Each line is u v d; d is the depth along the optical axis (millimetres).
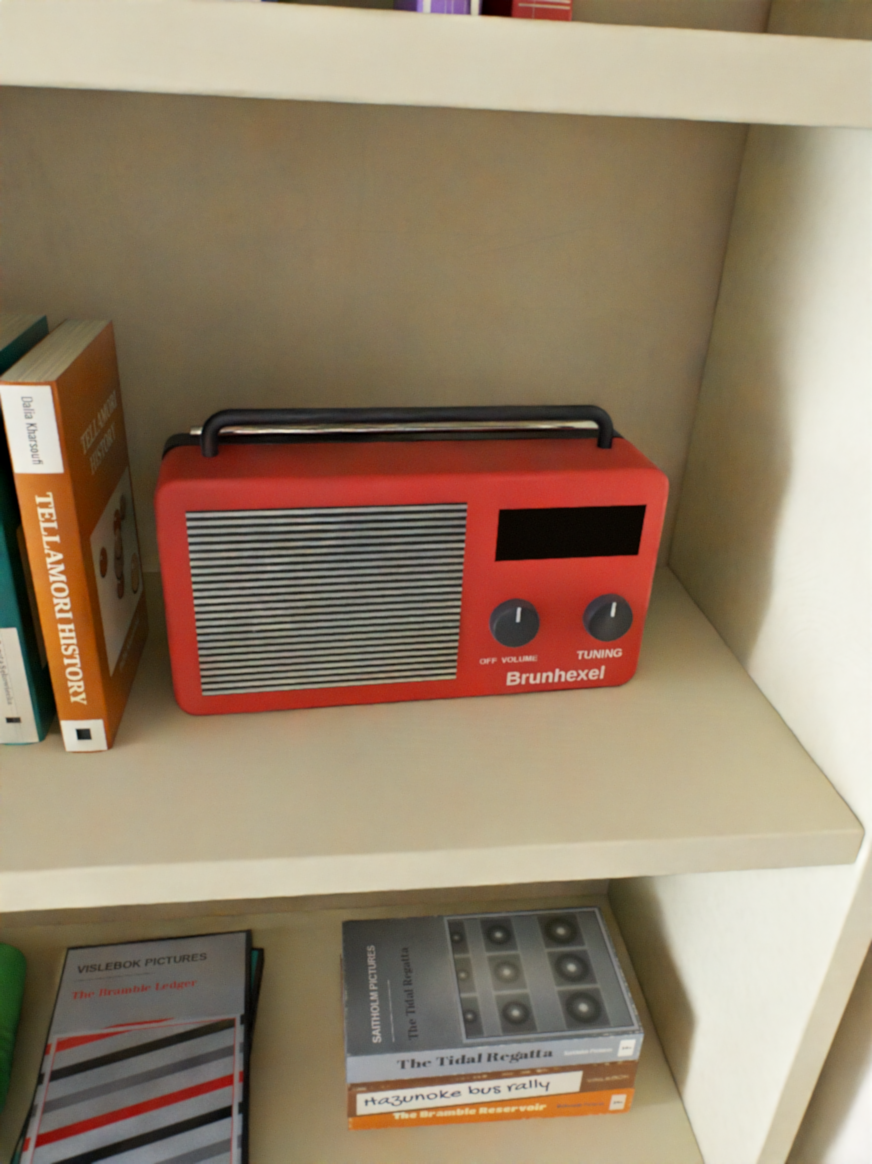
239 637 435
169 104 491
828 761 436
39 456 358
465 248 543
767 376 490
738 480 526
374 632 449
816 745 446
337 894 783
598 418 450
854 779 415
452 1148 587
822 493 438
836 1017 461
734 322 528
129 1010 632
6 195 502
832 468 429
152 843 378
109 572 430
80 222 513
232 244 527
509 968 615
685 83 254
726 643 545
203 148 502
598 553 451
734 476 531
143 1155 546
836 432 425
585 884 812
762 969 505
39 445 356
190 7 232
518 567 447
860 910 424
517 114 512
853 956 440
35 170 498
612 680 491
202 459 420
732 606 536
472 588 448
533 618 453
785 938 479
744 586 520
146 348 549
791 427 466
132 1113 568
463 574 443
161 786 409
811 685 450
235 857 373
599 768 434
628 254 556
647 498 442
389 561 431
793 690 468
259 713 461
